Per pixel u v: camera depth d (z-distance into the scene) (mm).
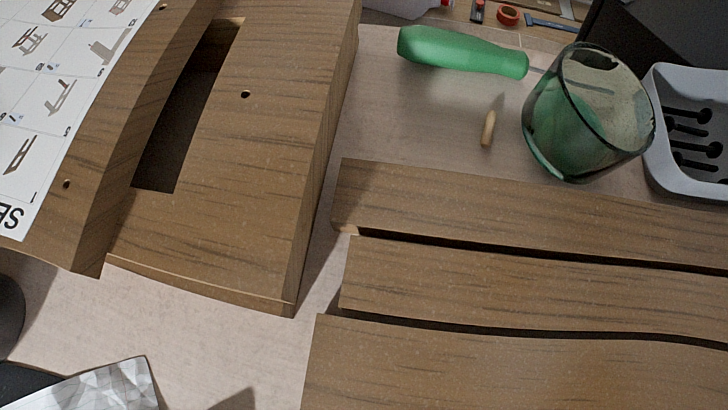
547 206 217
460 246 229
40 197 168
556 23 1474
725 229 201
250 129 203
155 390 207
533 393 177
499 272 205
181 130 279
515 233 212
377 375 189
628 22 903
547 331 209
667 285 191
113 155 177
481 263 207
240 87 215
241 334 221
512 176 249
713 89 243
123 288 234
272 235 181
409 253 212
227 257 178
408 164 256
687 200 225
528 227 213
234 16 241
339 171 233
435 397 182
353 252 214
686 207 230
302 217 192
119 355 216
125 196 193
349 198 226
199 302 229
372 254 213
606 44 1043
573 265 202
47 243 158
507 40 1445
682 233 202
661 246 200
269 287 171
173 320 225
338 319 201
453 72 283
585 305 193
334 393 186
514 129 262
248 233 182
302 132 200
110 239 183
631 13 880
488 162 254
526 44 1435
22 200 168
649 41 874
